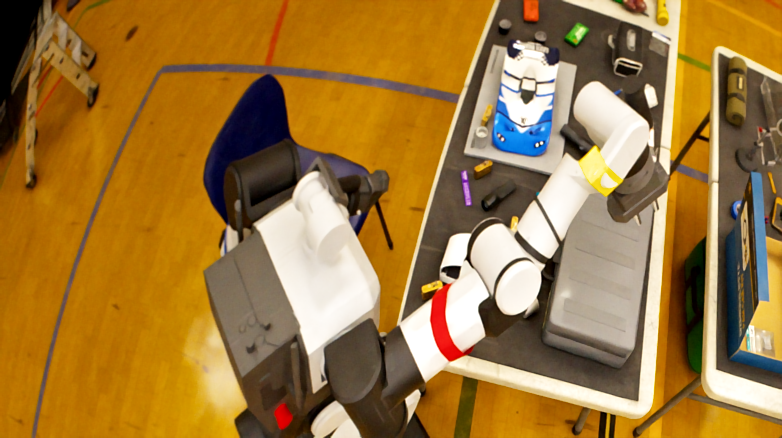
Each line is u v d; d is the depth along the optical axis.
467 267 0.938
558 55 1.670
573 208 0.914
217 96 1.989
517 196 1.601
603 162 0.863
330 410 1.170
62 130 1.479
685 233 2.714
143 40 1.813
